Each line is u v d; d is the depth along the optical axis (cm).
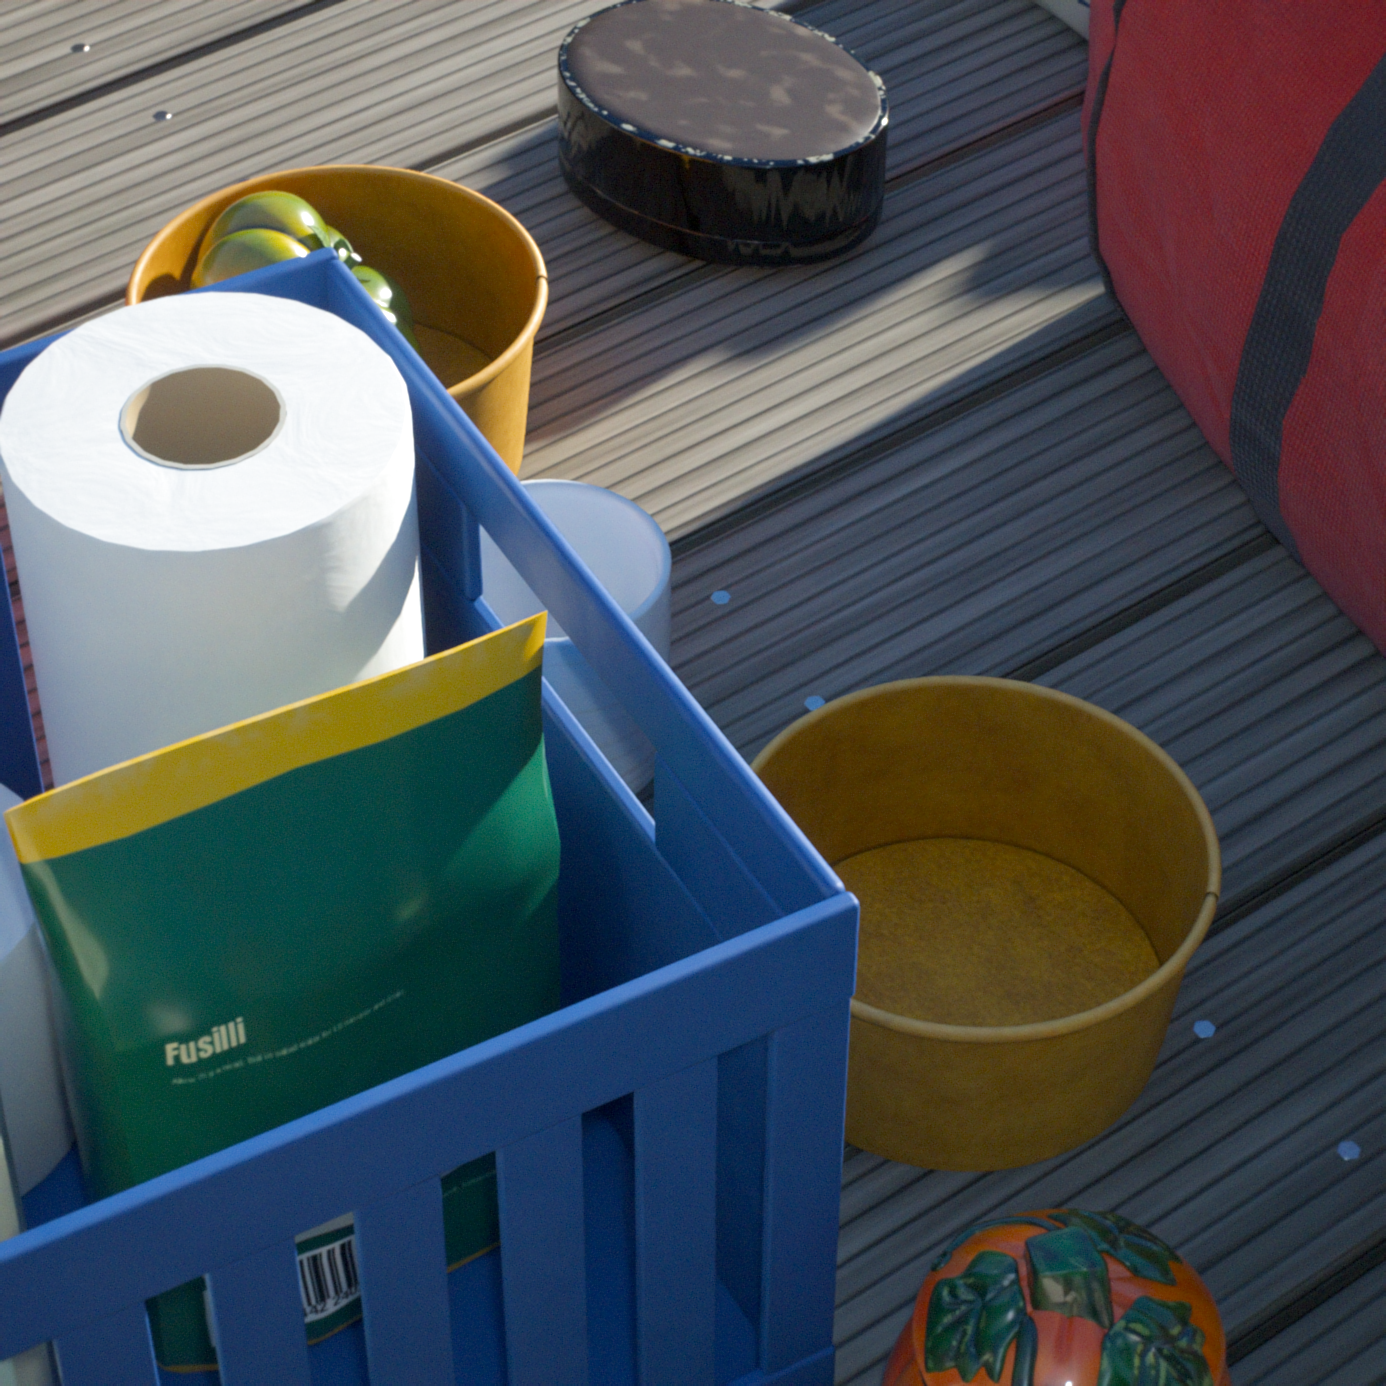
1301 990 112.1
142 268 126.7
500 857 93.6
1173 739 120.3
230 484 94.0
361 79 148.7
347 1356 100.9
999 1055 102.2
